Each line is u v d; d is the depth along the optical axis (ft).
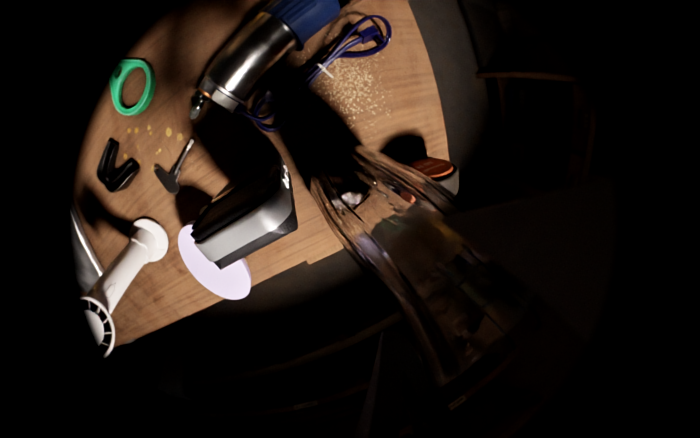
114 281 0.267
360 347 3.715
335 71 0.508
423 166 0.651
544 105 1.995
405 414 2.973
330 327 5.277
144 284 0.567
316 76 0.465
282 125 0.533
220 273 0.508
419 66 0.566
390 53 0.516
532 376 2.127
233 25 0.308
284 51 0.340
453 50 2.542
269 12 0.236
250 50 0.283
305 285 4.122
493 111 3.580
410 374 0.166
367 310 5.423
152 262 0.552
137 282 0.544
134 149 0.352
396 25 0.454
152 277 0.576
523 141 3.052
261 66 0.333
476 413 2.237
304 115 0.553
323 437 2.842
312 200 0.705
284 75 0.466
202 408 4.410
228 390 3.275
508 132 3.237
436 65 2.665
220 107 0.443
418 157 0.766
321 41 0.438
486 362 2.616
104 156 0.260
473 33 2.232
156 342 3.423
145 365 3.731
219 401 3.850
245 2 0.270
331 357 3.573
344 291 4.636
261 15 0.240
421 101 0.645
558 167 3.204
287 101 0.478
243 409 3.687
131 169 0.356
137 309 0.592
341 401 2.631
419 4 1.871
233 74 0.304
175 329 3.473
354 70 0.522
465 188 4.429
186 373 3.576
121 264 0.318
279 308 4.225
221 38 0.320
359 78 0.541
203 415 2.206
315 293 4.346
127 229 0.443
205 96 0.334
